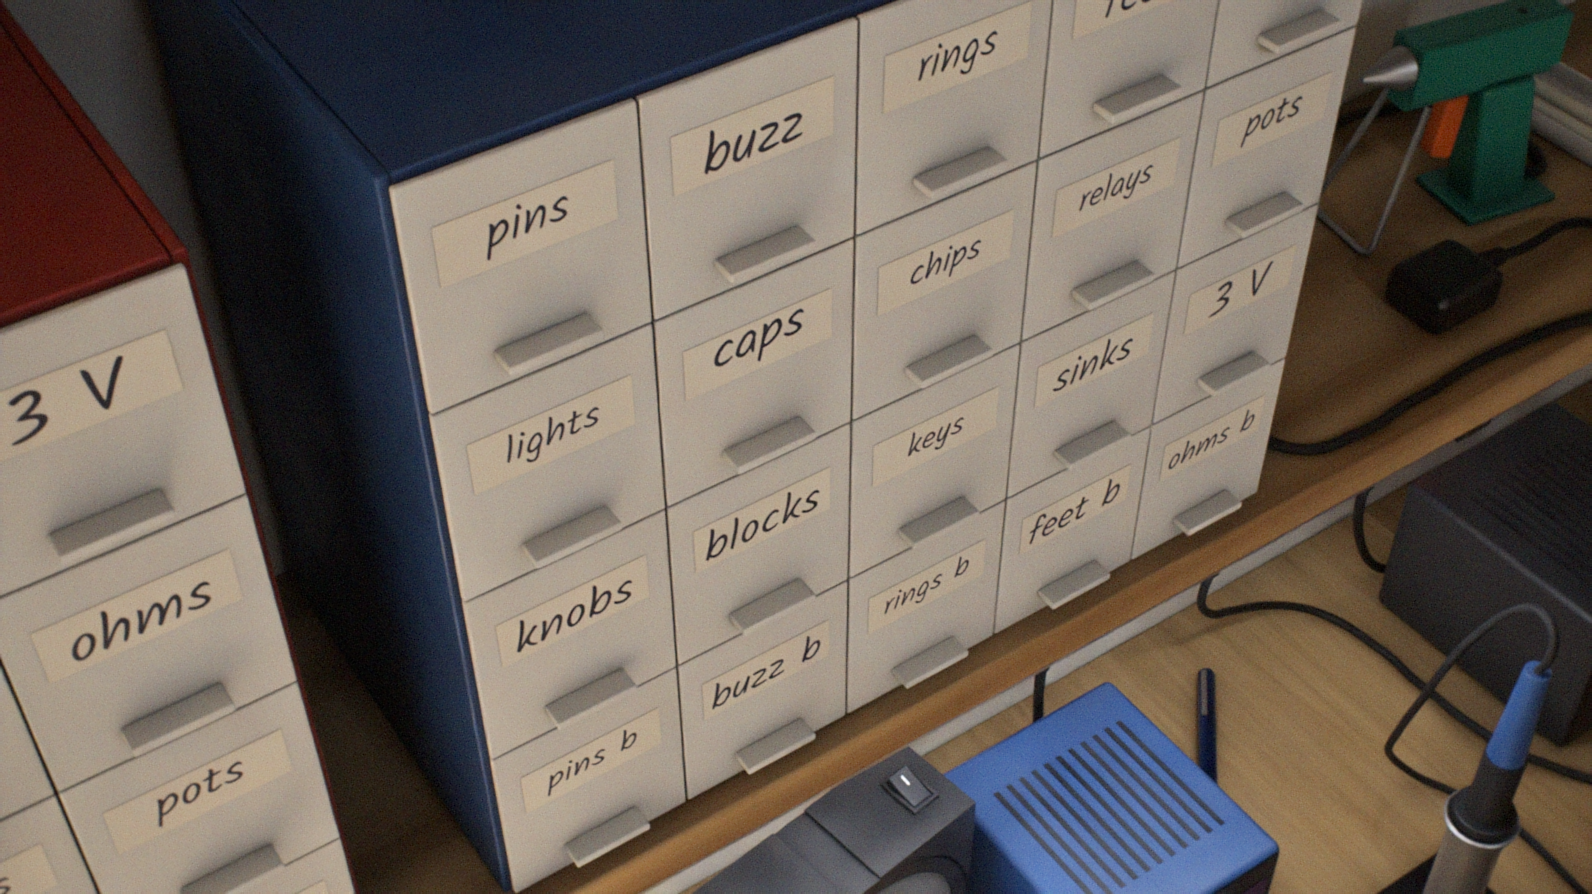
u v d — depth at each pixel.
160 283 0.435
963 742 1.125
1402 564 1.163
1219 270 0.676
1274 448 0.803
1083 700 1.033
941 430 0.636
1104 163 0.605
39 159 0.462
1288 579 1.217
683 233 0.519
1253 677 1.160
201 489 0.475
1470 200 0.921
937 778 0.918
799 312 0.563
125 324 0.436
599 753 0.629
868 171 0.546
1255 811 1.090
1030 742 1.013
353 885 0.602
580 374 0.527
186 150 0.613
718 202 0.520
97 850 0.525
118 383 0.443
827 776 0.700
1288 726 1.133
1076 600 0.745
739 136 0.510
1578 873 1.060
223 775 0.536
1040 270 0.618
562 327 0.510
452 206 0.470
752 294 0.548
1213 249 0.667
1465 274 0.854
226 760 0.533
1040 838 0.969
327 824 0.573
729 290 0.542
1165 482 0.738
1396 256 0.898
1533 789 1.100
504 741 0.598
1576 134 0.947
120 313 0.434
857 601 0.665
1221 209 0.656
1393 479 1.270
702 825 0.672
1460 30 0.854
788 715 0.681
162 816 0.531
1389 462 0.814
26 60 0.494
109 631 0.484
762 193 0.527
